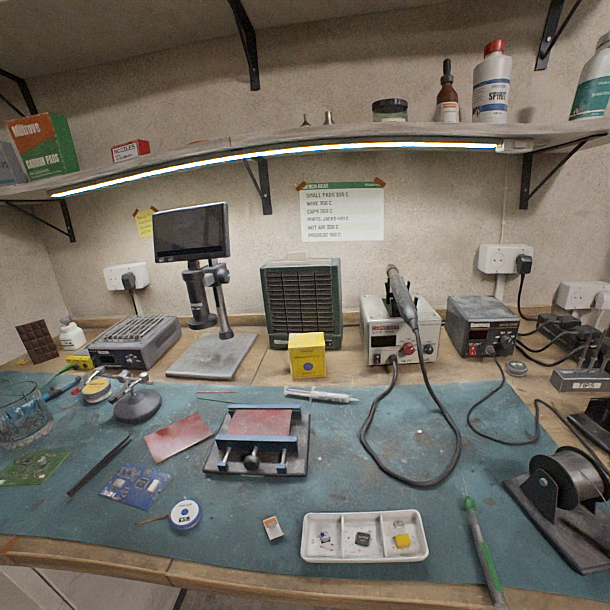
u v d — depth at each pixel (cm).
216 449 39.8
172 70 62.0
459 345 59.1
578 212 63.8
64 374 62.5
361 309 65.5
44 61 59.6
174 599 69.5
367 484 33.8
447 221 69.8
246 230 76.4
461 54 54.6
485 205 66.9
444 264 74.0
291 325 66.7
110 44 55.9
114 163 50.6
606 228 64.3
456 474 33.0
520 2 50.4
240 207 74.3
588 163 59.4
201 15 50.5
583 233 65.5
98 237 81.5
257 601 74.0
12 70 62.2
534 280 72.1
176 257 57.8
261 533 28.5
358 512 29.0
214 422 46.7
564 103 55.6
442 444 38.1
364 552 25.5
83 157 72.3
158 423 46.6
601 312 66.8
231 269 81.0
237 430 40.6
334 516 29.1
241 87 62.6
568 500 23.6
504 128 41.4
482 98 47.5
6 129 71.3
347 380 55.9
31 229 79.6
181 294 85.6
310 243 76.0
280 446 38.3
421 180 66.9
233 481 35.5
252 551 26.6
